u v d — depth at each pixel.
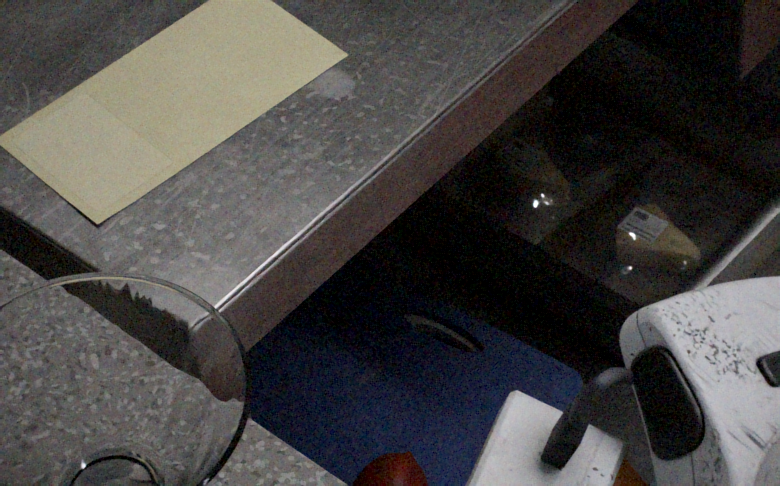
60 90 1.046
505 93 1.055
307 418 1.709
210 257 0.966
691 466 0.565
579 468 0.587
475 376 1.724
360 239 1.014
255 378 1.740
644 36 1.871
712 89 1.830
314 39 1.054
